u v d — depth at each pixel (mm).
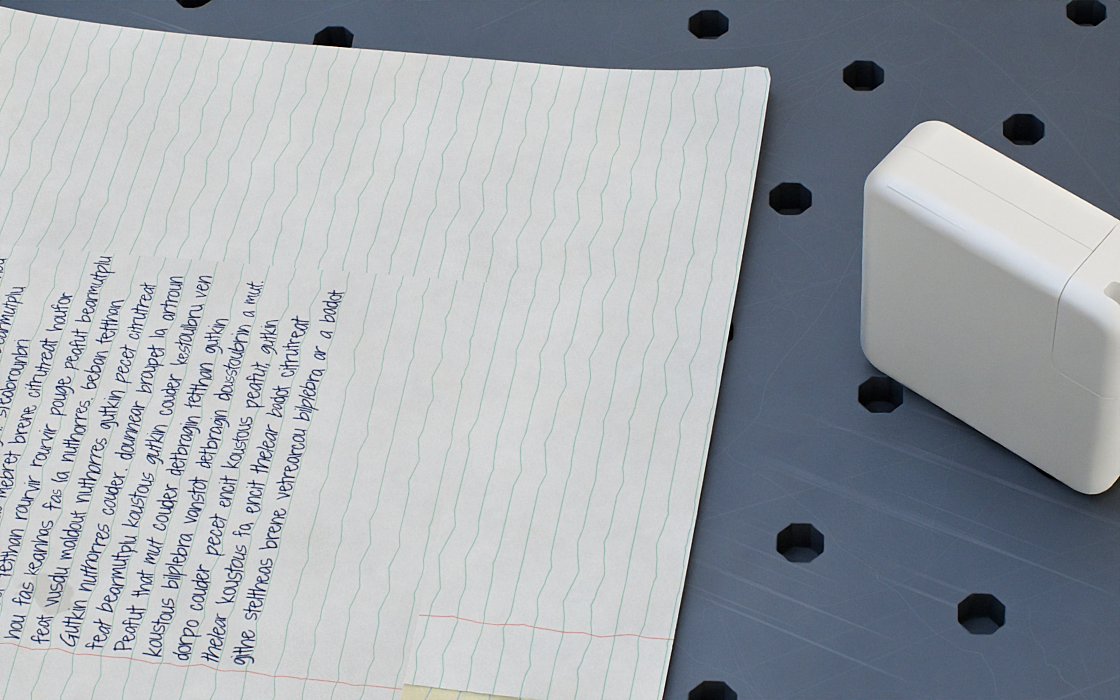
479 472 695
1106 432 648
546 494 689
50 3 813
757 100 756
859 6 786
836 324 716
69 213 759
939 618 659
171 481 700
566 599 669
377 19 797
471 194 752
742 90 760
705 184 745
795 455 692
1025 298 630
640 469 690
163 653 668
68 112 782
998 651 652
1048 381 648
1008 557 668
